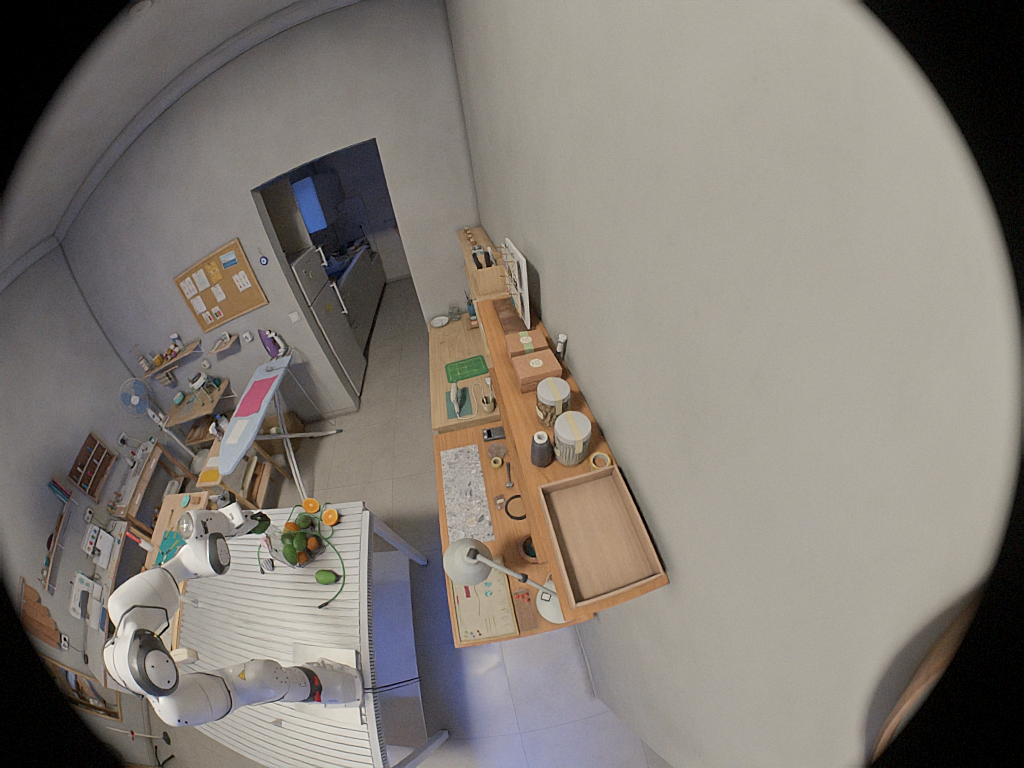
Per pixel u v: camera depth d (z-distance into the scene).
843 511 0.098
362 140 1.272
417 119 1.260
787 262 0.127
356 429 2.538
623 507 0.447
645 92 0.178
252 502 1.734
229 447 1.328
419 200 1.612
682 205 0.210
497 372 0.728
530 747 0.806
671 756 0.239
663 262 0.268
